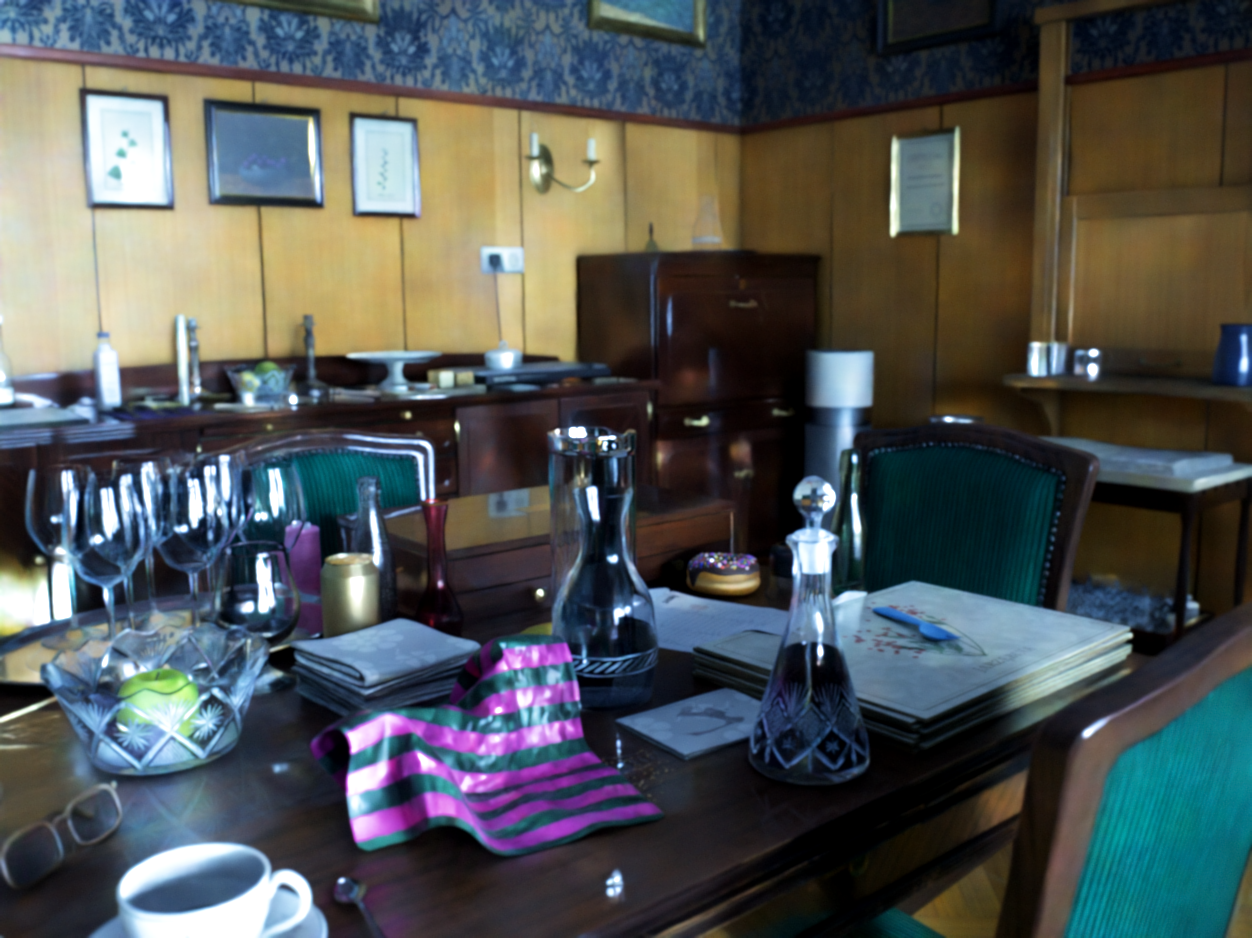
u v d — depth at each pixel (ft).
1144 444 11.305
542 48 12.968
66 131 9.793
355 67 11.529
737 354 13.413
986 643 3.963
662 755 3.331
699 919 2.620
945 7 12.536
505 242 12.872
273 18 10.922
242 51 10.766
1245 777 2.729
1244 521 10.429
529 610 4.874
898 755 3.304
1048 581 5.565
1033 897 2.241
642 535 5.185
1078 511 5.477
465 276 12.584
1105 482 10.096
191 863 2.338
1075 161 11.535
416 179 12.038
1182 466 9.810
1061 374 11.461
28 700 3.819
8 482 8.203
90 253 10.040
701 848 2.765
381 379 11.891
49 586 8.468
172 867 2.318
